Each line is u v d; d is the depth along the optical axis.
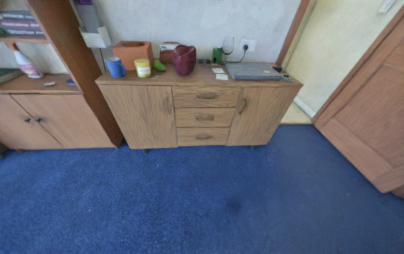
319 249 0.879
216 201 1.056
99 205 0.989
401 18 1.091
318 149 1.522
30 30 0.737
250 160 1.358
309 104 2.020
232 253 0.840
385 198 1.154
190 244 0.859
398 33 1.076
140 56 0.839
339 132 1.505
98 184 1.098
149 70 0.804
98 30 0.848
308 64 2.027
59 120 1.039
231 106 0.947
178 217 0.963
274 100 0.944
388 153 1.141
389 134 1.134
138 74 0.803
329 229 0.964
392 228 0.991
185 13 0.922
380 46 1.212
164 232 0.896
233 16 0.956
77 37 0.878
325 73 1.778
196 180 1.172
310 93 2.001
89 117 1.044
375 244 0.916
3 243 0.812
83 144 1.242
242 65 0.980
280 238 0.909
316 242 0.905
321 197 1.128
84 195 1.032
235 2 0.905
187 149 1.413
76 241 0.838
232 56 1.140
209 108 0.943
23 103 0.919
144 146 1.162
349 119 1.420
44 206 0.964
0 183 1.060
